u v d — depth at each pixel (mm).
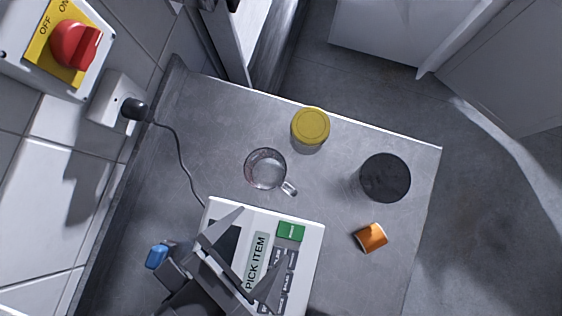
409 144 638
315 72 1623
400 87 1598
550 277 1428
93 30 294
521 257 1446
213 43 751
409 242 606
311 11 1681
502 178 1509
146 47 524
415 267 1452
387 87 1600
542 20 961
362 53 1634
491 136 1544
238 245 482
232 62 808
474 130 1552
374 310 587
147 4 490
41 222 416
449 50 1336
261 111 657
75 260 516
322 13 1678
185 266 309
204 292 314
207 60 796
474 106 1488
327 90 1605
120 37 454
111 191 558
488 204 1490
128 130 499
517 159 1522
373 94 1595
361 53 1634
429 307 1421
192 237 618
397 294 591
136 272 610
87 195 495
